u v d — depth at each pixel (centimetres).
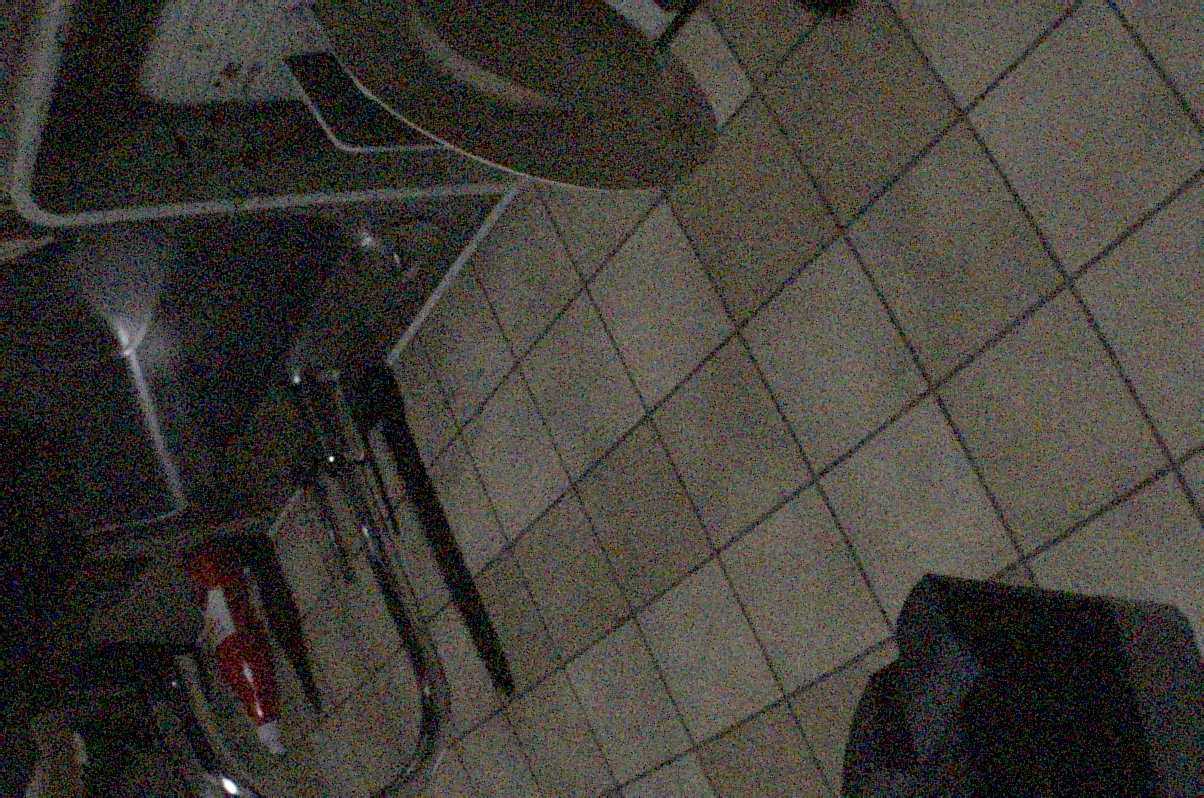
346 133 63.4
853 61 64.1
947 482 63.6
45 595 6.4
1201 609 52.7
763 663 76.0
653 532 82.4
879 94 63.2
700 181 74.5
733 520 76.4
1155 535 54.3
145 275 108.8
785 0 67.0
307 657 128.1
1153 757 5.3
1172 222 51.5
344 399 101.6
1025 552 60.3
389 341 102.9
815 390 69.9
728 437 75.8
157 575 128.1
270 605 133.7
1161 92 50.7
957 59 59.1
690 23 73.0
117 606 131.3
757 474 74.3
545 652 94.0
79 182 59.4
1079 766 5.2
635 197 79.1
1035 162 56.6
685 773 83.2
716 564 78.1
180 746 168.9
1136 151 52.3
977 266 60.2
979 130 58.8
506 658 98.3
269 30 61.6
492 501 96.6
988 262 59.7
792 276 70.0
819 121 66.7
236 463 110.9
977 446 61.8
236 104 65.7
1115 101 52.7
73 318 109.4
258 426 106.0
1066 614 5.9
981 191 59.3
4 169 62.9
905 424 65.2
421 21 52.1
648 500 82.3
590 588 88.5
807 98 67.0
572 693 92.0
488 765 103.0
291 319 93.8
